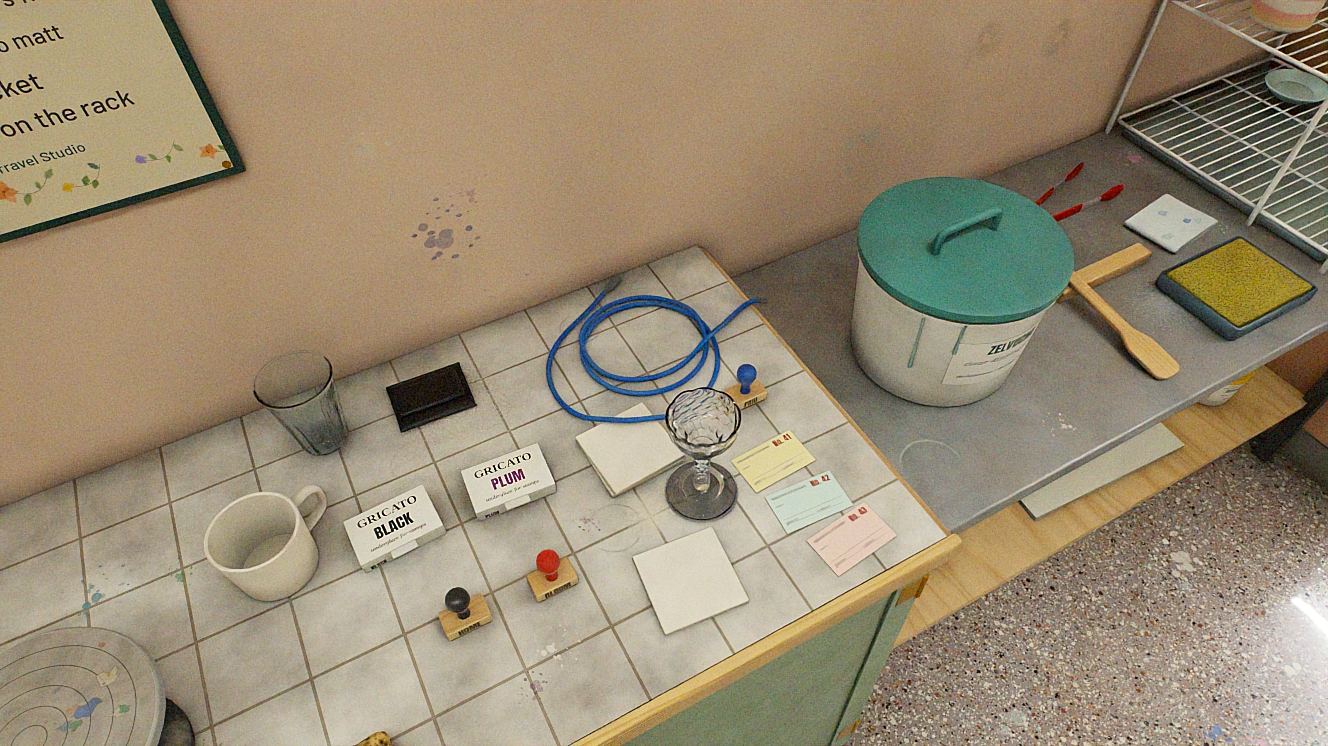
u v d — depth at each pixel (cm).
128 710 73.7
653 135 111.9
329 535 98.5
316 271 101.0
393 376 114.1
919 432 119.1
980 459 116.0
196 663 88.9
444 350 117.1
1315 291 132.4
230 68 81.0
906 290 107.0
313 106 87.4
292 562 90.0
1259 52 175.0
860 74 122.9
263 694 86.7
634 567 95.3
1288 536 196.9
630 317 120.6
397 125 93.3
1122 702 173.0
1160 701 173.0
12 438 96.5
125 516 100.6
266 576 88.4
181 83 79.0
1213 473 208.3
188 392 103.8
